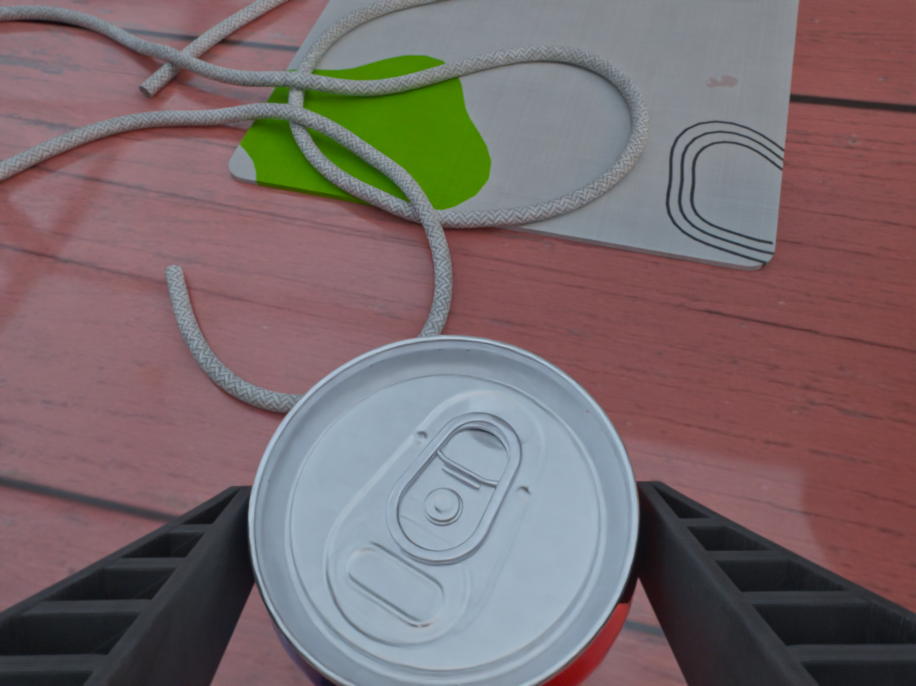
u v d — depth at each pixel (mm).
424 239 321
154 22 422
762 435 261
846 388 269
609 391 274
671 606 96
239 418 279
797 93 354
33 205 348
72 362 298
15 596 248
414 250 318
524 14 398
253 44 405
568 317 294
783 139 334
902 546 237
